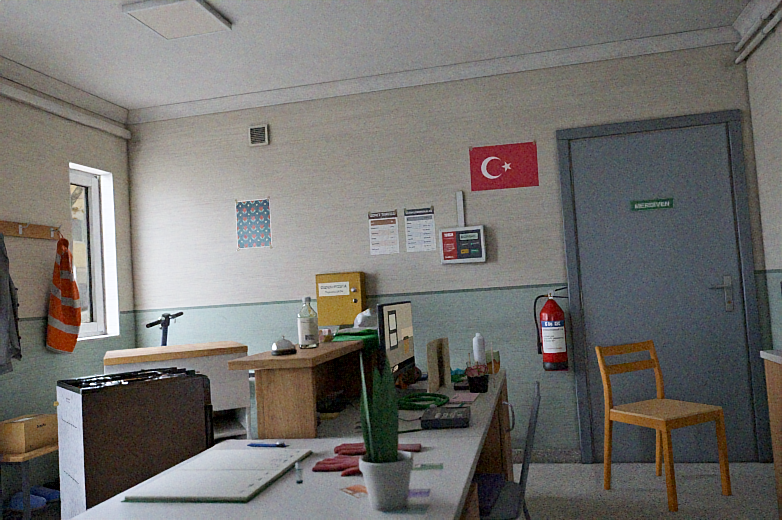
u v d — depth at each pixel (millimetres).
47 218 4121
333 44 3893
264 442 1965
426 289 4441
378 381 1355
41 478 3912
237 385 3689
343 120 4619
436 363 2765
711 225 4039
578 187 4227
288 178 4697
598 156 4206
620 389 4124
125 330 4813
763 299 3971
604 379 3589
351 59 4161
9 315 3568
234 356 3695
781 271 3715
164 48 3789
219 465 1674
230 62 4077
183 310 4847
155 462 2761
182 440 2839
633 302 4125
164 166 4927
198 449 2879
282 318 4668
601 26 3883
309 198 4656
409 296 4466
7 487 3662
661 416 3285
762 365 3932
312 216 4646
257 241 4732
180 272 4864
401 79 4500
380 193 4539
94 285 4677
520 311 4294
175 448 2818
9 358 3598
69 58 3847
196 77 4307
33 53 3739
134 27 3480
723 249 4019
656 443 3791
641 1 3566
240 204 4773
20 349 3609
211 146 4845
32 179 4021
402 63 4294
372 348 2648
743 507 3206
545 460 4213
